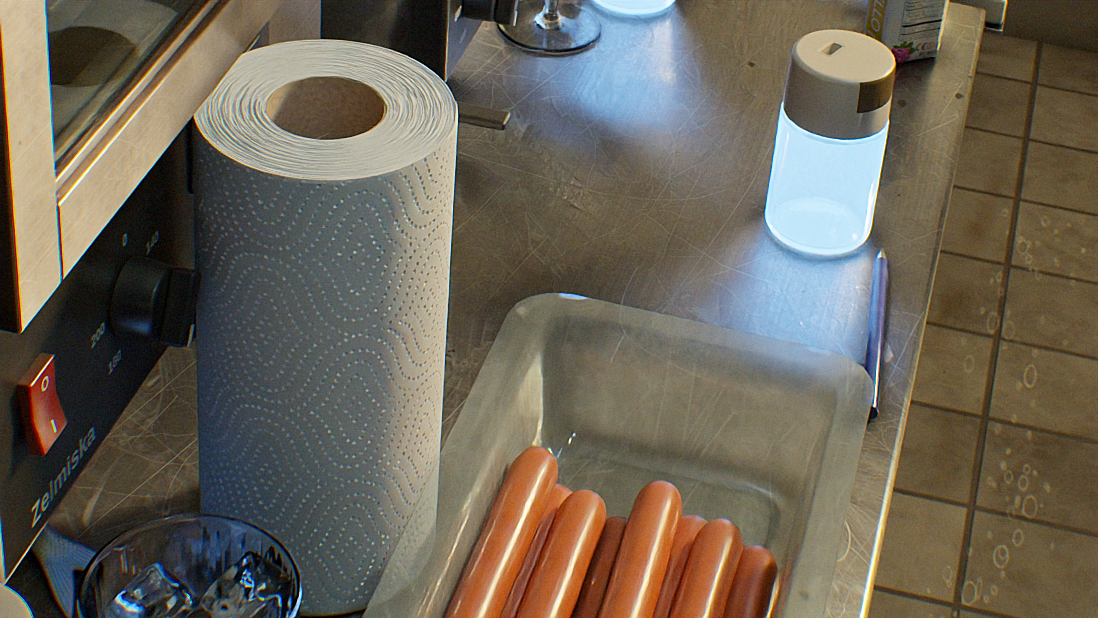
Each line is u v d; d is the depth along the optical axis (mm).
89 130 770
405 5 1235
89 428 848
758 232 1217
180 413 1042
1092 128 3027
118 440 1022
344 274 846
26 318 729
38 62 700
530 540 944
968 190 2863
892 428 1081
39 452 784
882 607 2189
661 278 1171
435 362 910
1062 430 2455
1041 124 3024
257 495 907
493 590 908
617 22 1405
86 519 975
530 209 1216
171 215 893
